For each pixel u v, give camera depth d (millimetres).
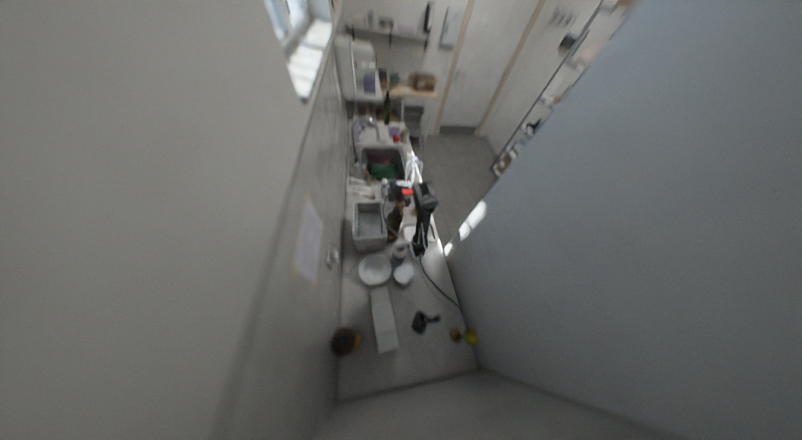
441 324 802
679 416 251
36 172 97
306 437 382
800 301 174
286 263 346
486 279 672
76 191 109
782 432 186
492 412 406
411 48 2346
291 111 434
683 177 235
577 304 370
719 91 207
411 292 867
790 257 177
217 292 201
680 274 242
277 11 687
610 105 301
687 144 231
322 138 685
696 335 233
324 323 559
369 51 1621
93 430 110
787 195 177
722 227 211
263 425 251
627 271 293
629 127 280
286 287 340
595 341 343
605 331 327
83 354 108
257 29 313
